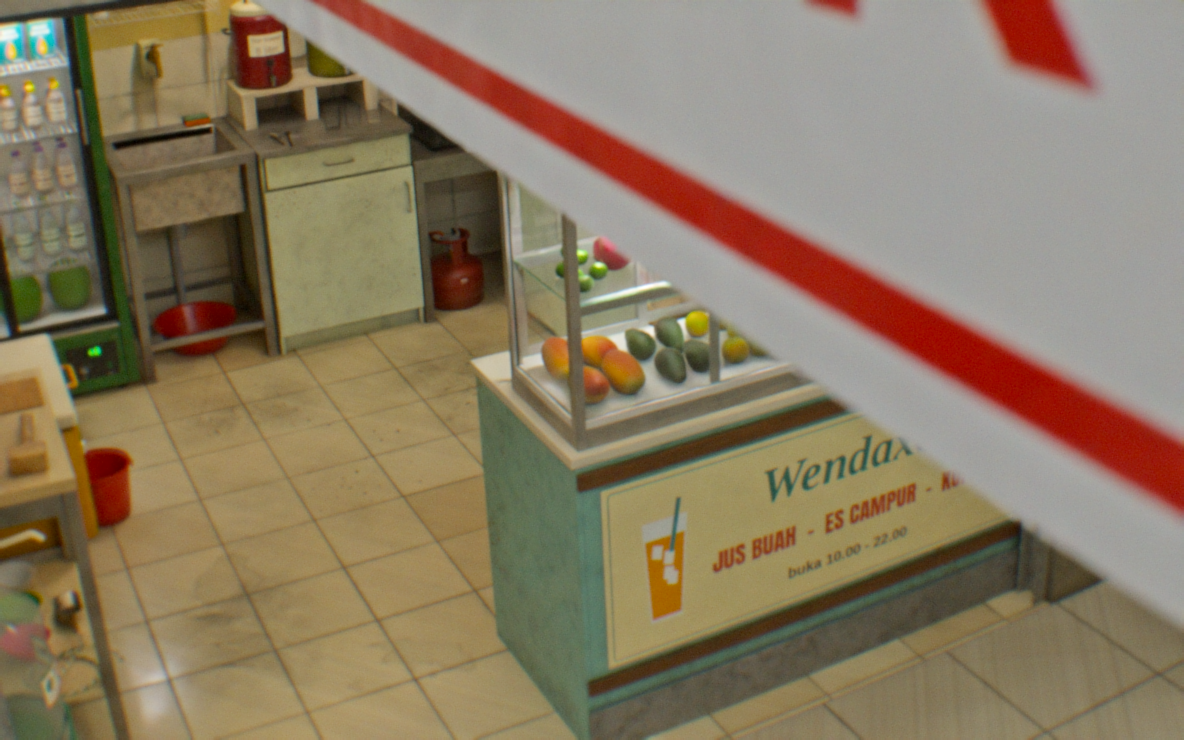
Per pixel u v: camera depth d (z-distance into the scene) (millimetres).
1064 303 126
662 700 3479
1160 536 119
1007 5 126
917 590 3813
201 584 4167
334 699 3658
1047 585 3929
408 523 4481
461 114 253
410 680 3734
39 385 3696
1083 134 120
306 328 5668
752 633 3563
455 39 249
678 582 3420
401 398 5295
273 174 5454
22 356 4253
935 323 143
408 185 5691
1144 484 120
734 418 3377
